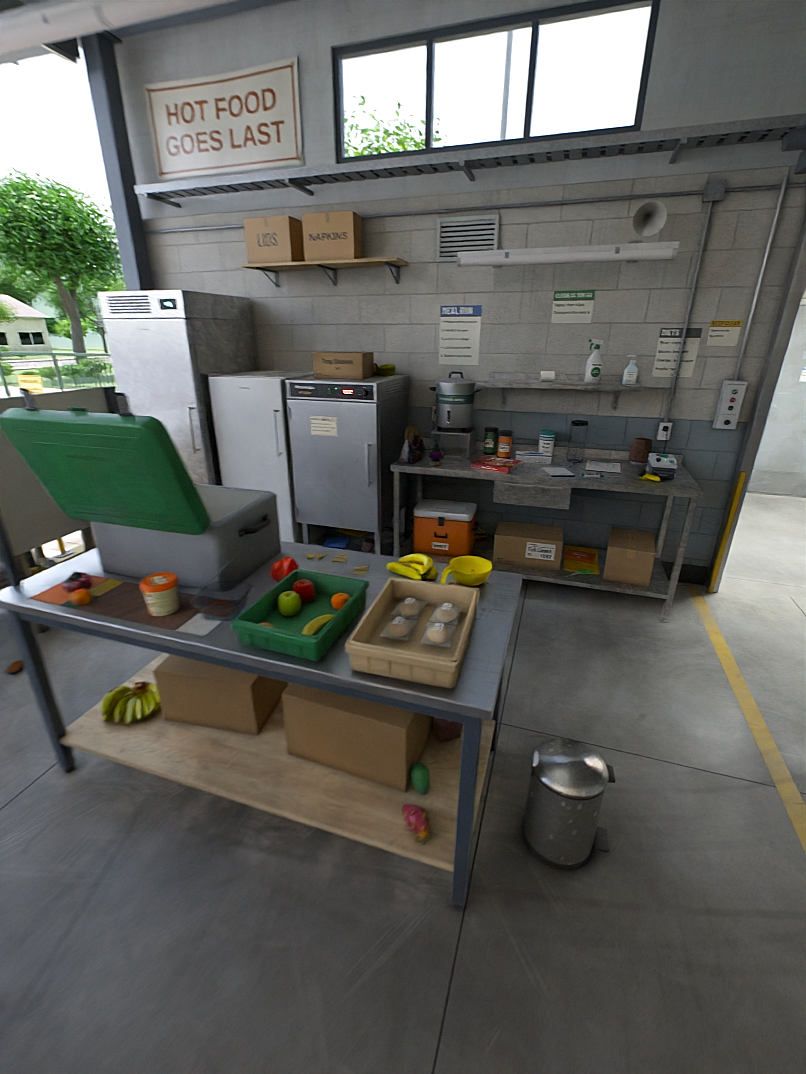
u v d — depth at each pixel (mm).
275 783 1839
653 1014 1362
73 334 28007
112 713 2141
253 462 3702
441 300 3568
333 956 1487
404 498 4088
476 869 1730
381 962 1473
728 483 3407
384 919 1582
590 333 3345
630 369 3165
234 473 3793
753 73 2718
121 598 1755
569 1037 1317
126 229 3934
